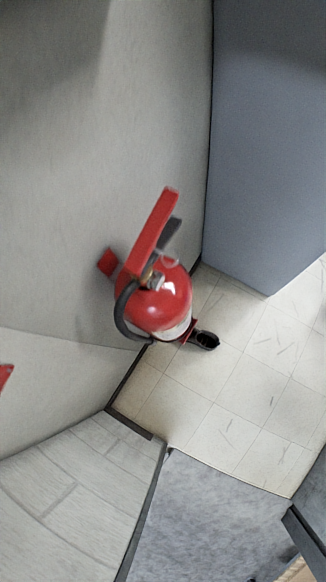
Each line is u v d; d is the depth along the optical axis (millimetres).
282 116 369
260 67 294
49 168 215
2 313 253
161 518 926
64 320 397
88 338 525
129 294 321
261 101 364
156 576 765
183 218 700
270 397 1081
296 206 577
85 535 301
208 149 578
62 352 442
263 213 689
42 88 147
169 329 447
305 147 403
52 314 355
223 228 904
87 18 120
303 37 195
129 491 540
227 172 620
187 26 217
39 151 191
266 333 1181
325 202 497
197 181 638
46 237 267
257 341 1174
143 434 1022
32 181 205
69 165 237
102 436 799
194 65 300
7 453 387
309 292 1215
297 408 1043
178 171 497
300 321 1176
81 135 224
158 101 295
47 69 136
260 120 409
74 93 179
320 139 362
